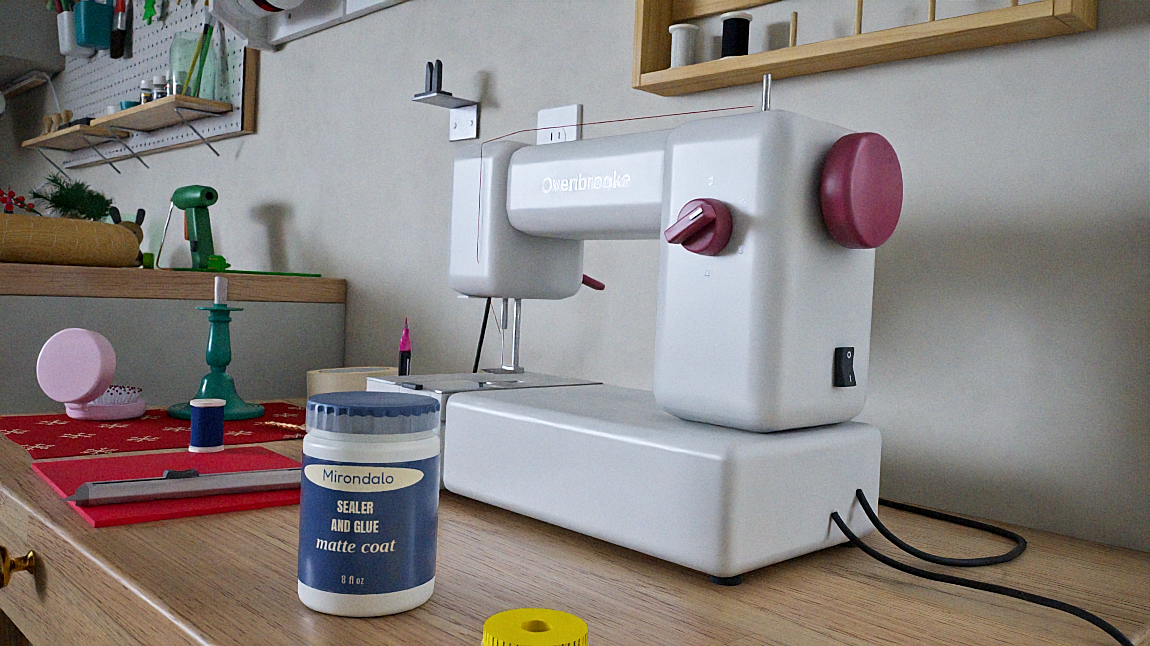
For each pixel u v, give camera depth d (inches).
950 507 28.59
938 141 29.00
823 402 21.75
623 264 38.69
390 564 17.16
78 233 46.20
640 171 23.96
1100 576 22.06
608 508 21.90
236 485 25.49
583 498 22.52
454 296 47.18
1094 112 25.79
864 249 22.67
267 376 51.62
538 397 26.34
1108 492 25.42
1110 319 25.44
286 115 60.69
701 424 22.37
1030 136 27.01
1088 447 25.80
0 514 26.02
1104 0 25.64
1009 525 26.83
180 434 35.42
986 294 27.87
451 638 16.35
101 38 81.59
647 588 19.61
